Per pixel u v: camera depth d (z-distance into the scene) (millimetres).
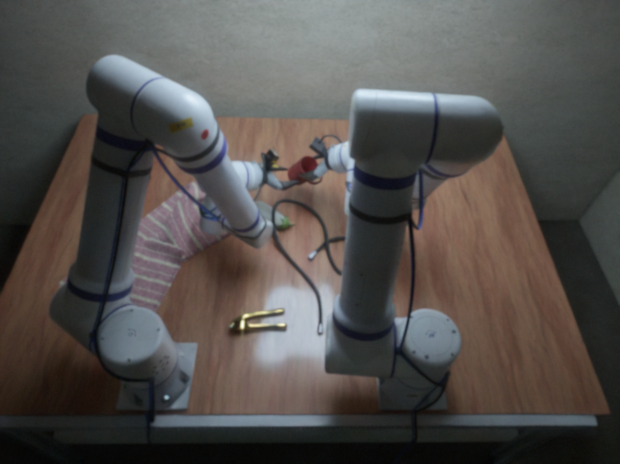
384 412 1323
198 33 1811
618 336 2430
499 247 1695
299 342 1442
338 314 1117
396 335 1162
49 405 1301
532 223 1770
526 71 2010
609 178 2595
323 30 1821
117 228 1041
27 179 2422
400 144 832
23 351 1393
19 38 1800
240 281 1567
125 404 1299
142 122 929
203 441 1826
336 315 1121
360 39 1858
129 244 1134
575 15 1813
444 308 1534
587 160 2471
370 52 1907
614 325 2468
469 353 1441
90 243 1093
